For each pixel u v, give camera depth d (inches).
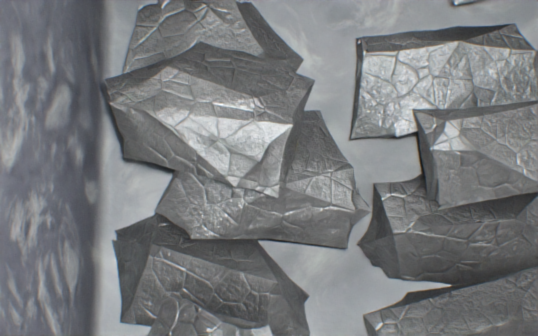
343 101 21.80
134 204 21.39
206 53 19.60
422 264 20.27
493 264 20.19
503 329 19.11
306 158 19.52
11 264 16.20
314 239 19.97
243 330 18.39
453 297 19.91
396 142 21.60
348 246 21.17
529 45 20.42
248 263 19.44
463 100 20.00
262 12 22.22
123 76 19.00
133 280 20.47
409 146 21.58
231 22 20.41
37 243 17.51
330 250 21.15
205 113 18.11
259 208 19.38
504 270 20.32
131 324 20.89
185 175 19.57
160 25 20.82
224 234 19.75
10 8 16.39
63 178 19.11
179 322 19.14
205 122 18.08
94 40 21.53
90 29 21.23
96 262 21.03
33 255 17.29
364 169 21.49
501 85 20.09
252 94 18.41
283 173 18.76
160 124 18.16
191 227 19.74
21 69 16.86
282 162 18.57
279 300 19.29
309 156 19.56
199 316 18.81
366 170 21.49
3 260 15.84
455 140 18.70
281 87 18.90
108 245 21.22
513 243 19.84
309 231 19.82
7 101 16.17
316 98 21.82
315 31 22.12
